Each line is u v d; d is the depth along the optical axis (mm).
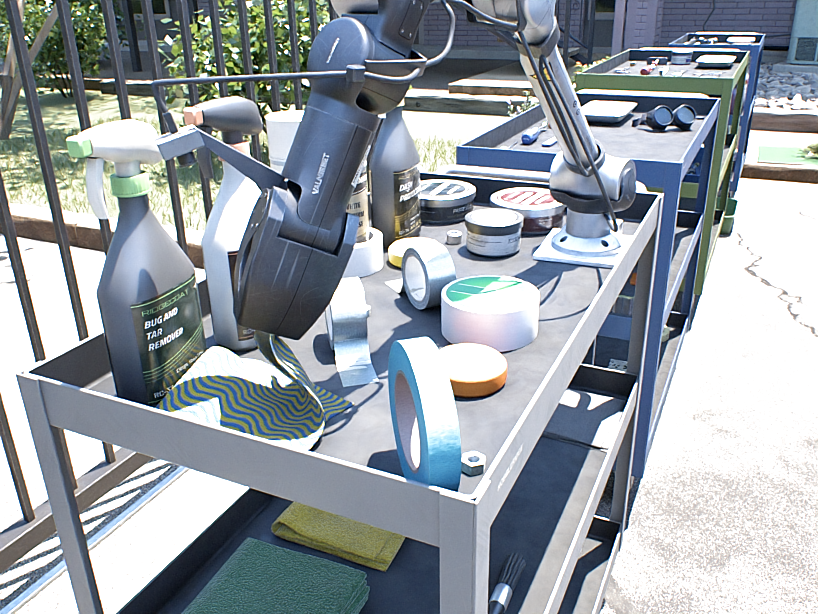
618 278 947
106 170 4774
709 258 2862
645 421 1653
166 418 632
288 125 874
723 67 3063
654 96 2200
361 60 601
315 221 641
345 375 786
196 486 1925
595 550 1496
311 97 635
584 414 1321
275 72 2068
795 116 5412
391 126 1107
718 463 1965
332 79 614
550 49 835
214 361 732
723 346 2577
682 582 1584
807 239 3578
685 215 2287
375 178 1115
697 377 2384
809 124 5389
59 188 4281
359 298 806
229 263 795
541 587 958
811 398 2252
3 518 1826
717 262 3322
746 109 3752
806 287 3038
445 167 1438
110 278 670
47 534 1576
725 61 3163
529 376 776
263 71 4574
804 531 1720
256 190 812
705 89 2423
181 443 636
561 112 895
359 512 572
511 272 1050
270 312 653
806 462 1960
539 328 881
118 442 676
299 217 636
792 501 1818
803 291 3001
